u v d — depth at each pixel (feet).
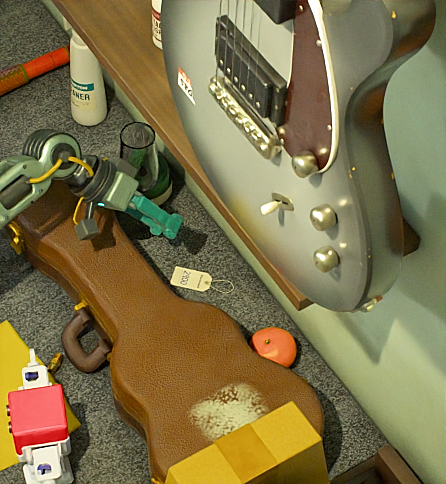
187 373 6.317
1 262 7.096
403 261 5.618
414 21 2.924
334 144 3.329
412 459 6.403
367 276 3.521
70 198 6.917
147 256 7.139
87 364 6.655
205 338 6.435
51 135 6.260
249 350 6.413
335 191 3.448
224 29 3.516
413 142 5.131
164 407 6.214
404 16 2.906
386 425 6.496
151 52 5.955
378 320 6.071
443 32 4.638
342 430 6.554
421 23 2.937
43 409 6.114
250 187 3.865
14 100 7.766
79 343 6.813
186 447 6.093
